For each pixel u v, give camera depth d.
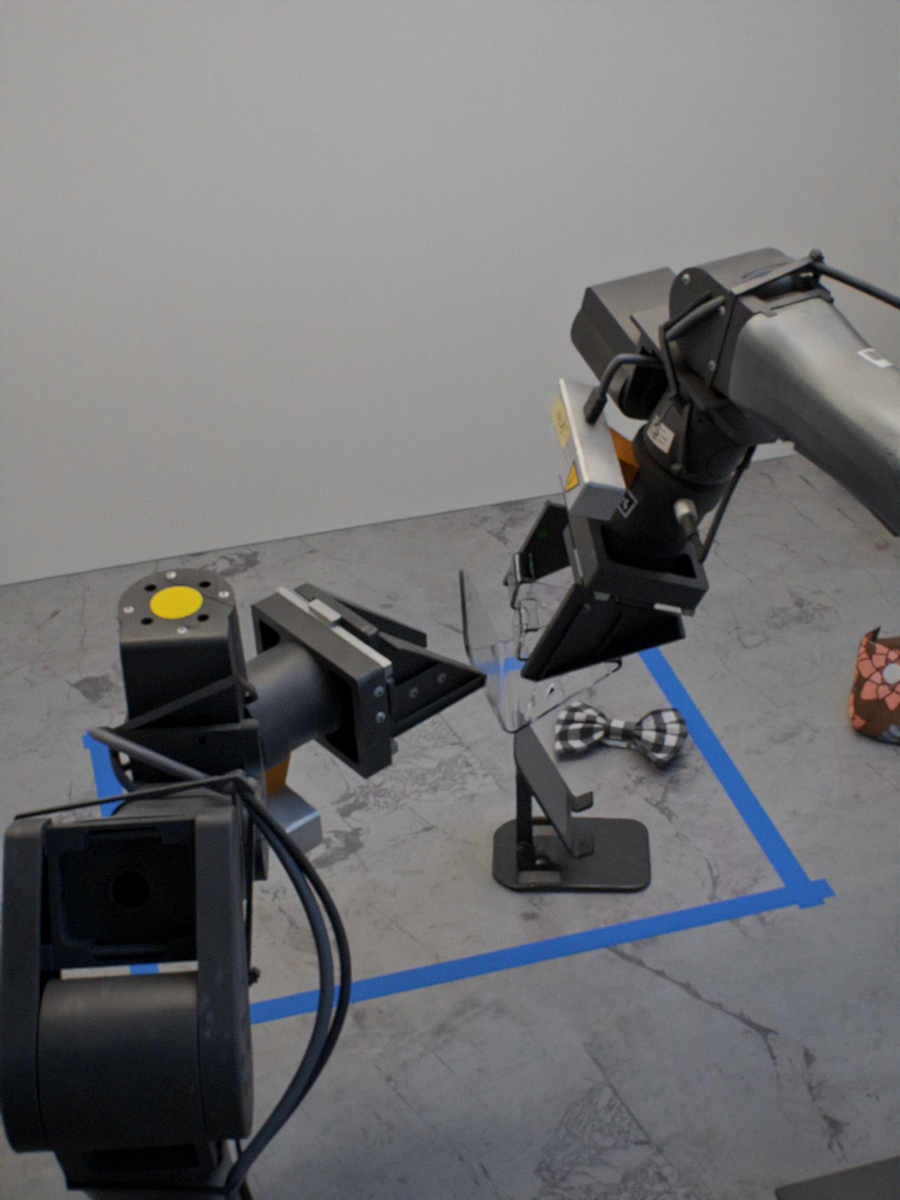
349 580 1.695
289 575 1.706
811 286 0.935
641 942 1.276
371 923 1.302
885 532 1.736
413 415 1.730
